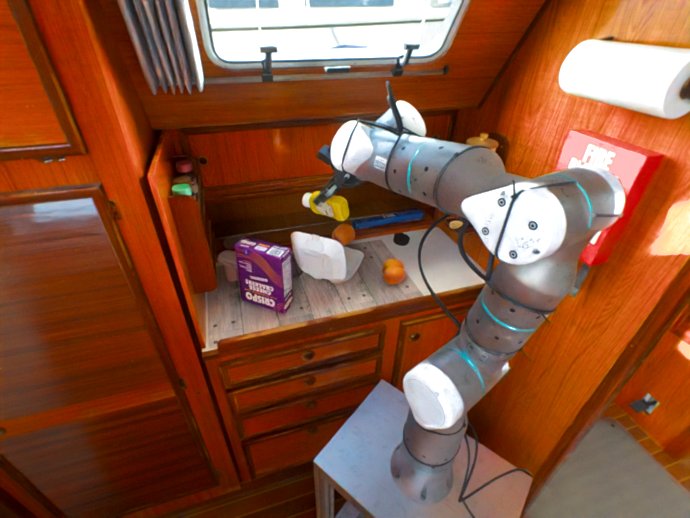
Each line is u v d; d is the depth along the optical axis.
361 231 1.455
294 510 1.470
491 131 1.174
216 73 0.861
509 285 0.538
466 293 1.184
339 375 1.237
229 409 1.180
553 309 0.546
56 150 0.635
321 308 1.150
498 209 0.440
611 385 0.904
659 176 0.736
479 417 1.523
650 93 0.621
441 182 0.523
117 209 0.734
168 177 0.880
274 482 1.554
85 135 0.652
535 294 0.515
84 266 0.778
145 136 0.855
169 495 1.378
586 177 0.452
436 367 0.675
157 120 0.939
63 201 0.694
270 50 0.787
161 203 0.751
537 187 0.418
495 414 1.410
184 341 0.990
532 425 1.219
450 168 0.512
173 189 0.850
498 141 1.133
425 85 1.067
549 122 0.961
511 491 0.886
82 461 1.122
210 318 1.109
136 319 0.893
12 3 0.519
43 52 0.558
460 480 0.905
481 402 1.490
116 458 1.158
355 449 0.965
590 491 1.536
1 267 0.730
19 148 0.618
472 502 0.866
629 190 0.749
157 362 0.985
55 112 0.605
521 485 0.898
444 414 0.638
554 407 1.111
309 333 1.063
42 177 0.669
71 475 1.137
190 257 0.918
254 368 1.087
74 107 0.624
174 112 0.930
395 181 0.615
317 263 1.110
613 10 0.767
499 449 1.423
